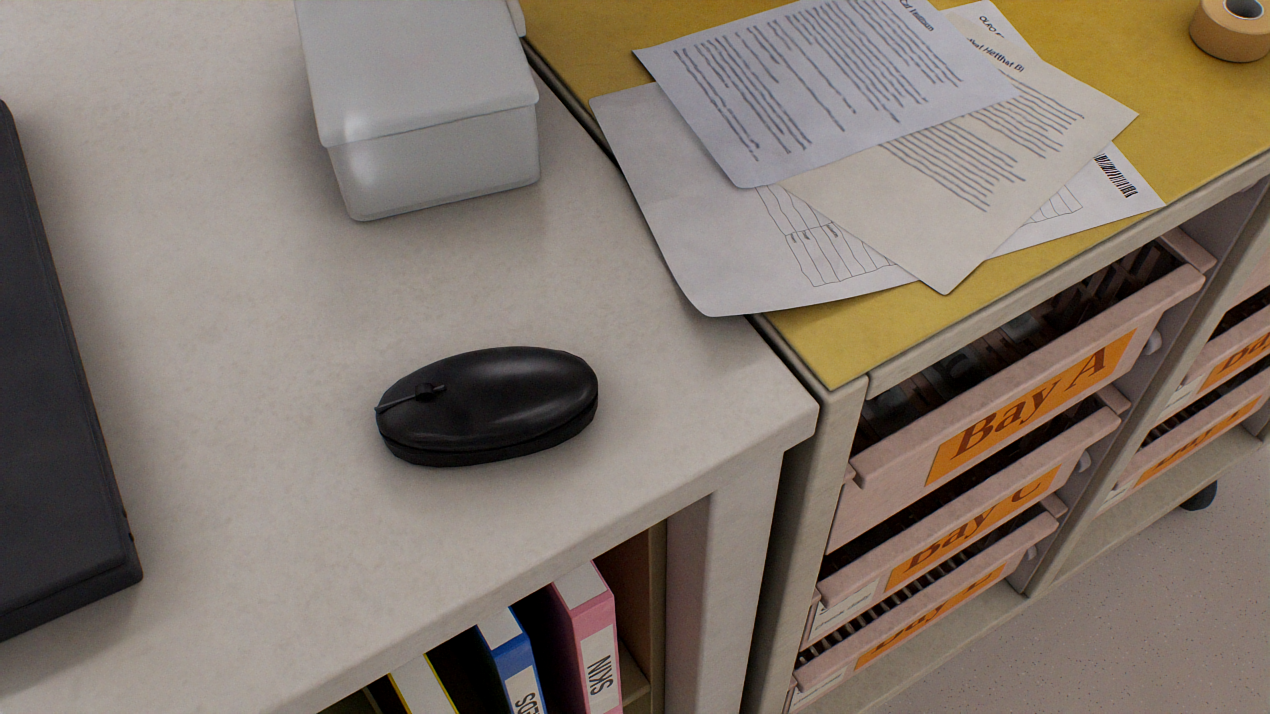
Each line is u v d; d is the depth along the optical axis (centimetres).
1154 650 146.0
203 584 55.4
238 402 61.6
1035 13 79.4
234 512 57.7
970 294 64.8
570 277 66.4
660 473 58.8
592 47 77.6
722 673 89.9
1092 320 82.5
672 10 79.9
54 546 53.4
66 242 68.5
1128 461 110.6
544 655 90.6
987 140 71.8
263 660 53.1
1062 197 69.1
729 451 59.5
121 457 59.6
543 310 65.0
